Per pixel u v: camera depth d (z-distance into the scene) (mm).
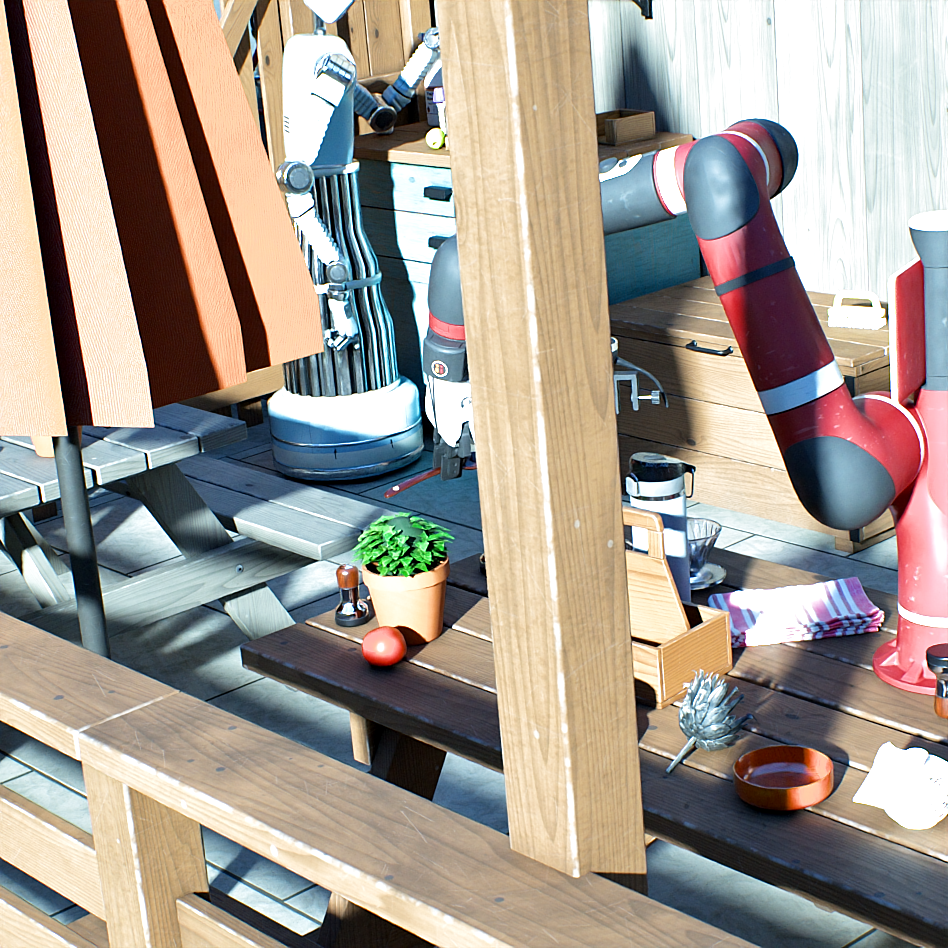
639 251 6241
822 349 2663
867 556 5499
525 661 1870
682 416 5856
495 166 1730
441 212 6455
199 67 3378
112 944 2425
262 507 4886
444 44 1739
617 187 2870
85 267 3227
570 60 1724
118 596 4571
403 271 6670
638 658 2878
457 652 3132
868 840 2479
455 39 1727
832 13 5853
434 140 6433
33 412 3259
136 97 3297
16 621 2638
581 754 1872
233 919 2315
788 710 2838
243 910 3104
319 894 4056
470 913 1853
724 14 6146
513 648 1878
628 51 6472
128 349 3207
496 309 1776
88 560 3602
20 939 2720
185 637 5388
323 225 6179
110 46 3272
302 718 4845
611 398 1821
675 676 2887
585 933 1804
